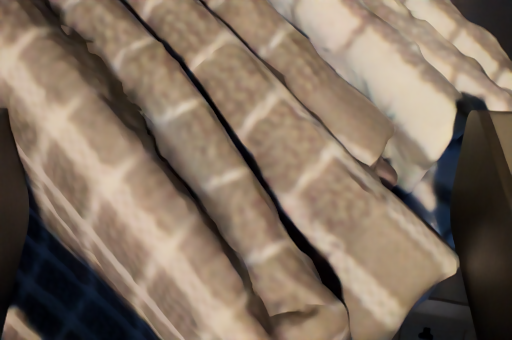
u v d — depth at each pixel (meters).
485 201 0.108
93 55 0.115
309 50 0.127
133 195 0.105
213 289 0.102
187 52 0.120
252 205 0.107
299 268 0.105
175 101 0.112
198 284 0.103
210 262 0.103
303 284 0.104
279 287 0.105
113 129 0.107
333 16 0.133
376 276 0.119
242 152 0.121
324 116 0.124
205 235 0.105
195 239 0.104
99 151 0.106
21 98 0.110
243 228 0.107
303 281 0.105
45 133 0.110
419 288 0.119
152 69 0.113
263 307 0.106
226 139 0.110
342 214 0.117
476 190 0.113
